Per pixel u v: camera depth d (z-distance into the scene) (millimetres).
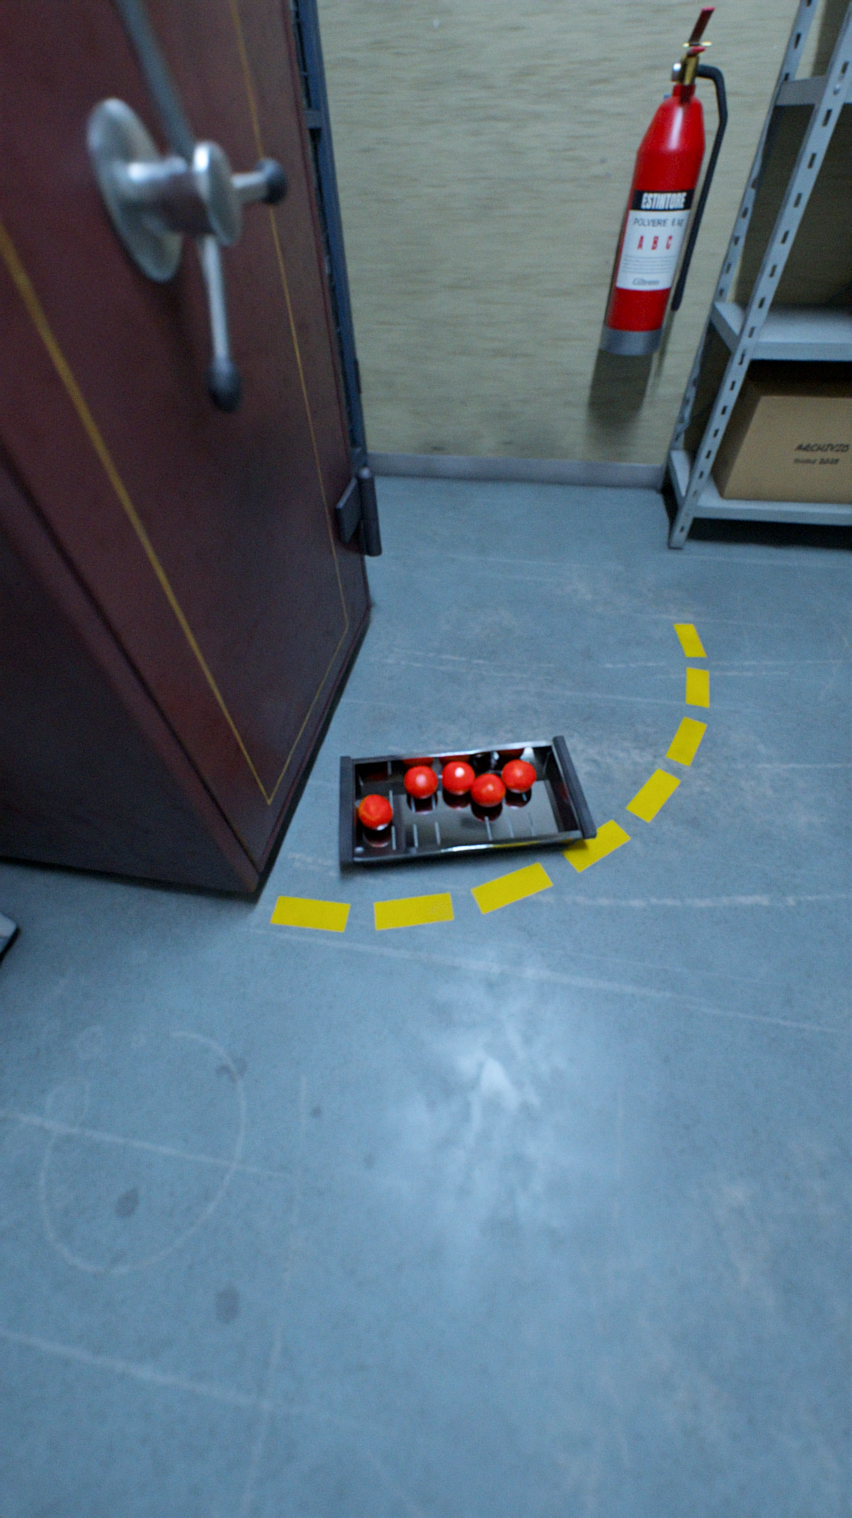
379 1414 535
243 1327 576
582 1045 743
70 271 395
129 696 508
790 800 996
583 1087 711
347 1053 743
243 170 591
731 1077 714
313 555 913
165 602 544
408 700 1190
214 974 816
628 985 792
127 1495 507
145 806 660
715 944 828
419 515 1740
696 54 1080
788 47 1109
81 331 410
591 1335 567
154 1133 689
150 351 484
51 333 386
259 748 794
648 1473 509
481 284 1500
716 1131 677
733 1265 599
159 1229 629
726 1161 658
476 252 1450
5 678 504
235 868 769
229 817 729
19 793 691
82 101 389
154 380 493
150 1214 638
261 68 602
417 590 1465
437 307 1555
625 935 840
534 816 985
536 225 1391
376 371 1705
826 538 1593
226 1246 618
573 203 1350
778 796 1003
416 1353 561
